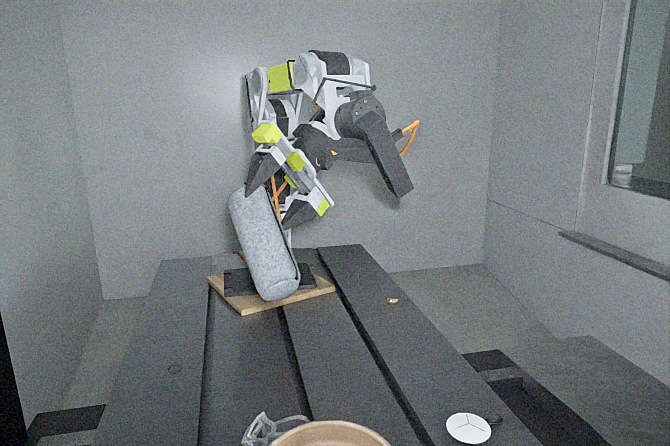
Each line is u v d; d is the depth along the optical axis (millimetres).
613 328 1329
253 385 654
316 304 902
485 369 1252
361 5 1643
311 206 670
